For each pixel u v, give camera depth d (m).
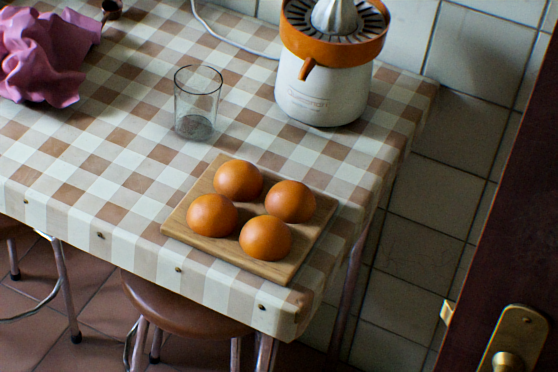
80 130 1.559
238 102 1.620
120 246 1.418
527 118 0.771
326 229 1.426
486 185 1.758
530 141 0.781
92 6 1.798
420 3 1.616
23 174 1.484
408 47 1.674
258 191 1.443
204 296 1.388
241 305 1.361
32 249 2.416
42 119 1.574
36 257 2.398
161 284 1.420
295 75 1.537
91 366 2.181
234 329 1.683
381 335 2.103
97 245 1.441
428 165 1.793
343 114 1.560
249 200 1.440
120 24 1.762
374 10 1.546
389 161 1.533
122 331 2.251
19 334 2.235
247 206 1.433
